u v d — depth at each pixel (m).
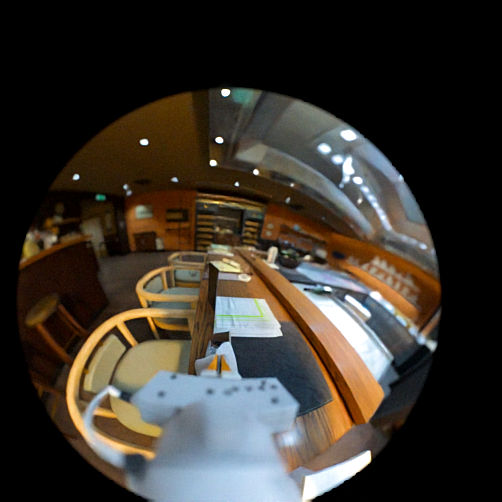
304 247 4.774
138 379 0.384
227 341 0.259
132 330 1.042
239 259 1.138
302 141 0.387
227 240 3.814
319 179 0.895
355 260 3.313
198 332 0.325
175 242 4.067
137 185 1.840
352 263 3.365
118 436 0.275
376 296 1.358
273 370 0.249
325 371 0.245
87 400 0.340
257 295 0.556
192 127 0.434
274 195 2.563
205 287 0.552
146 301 0.733
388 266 1.842
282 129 0.323
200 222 3.707
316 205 2.169
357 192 0.667
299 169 0.867
